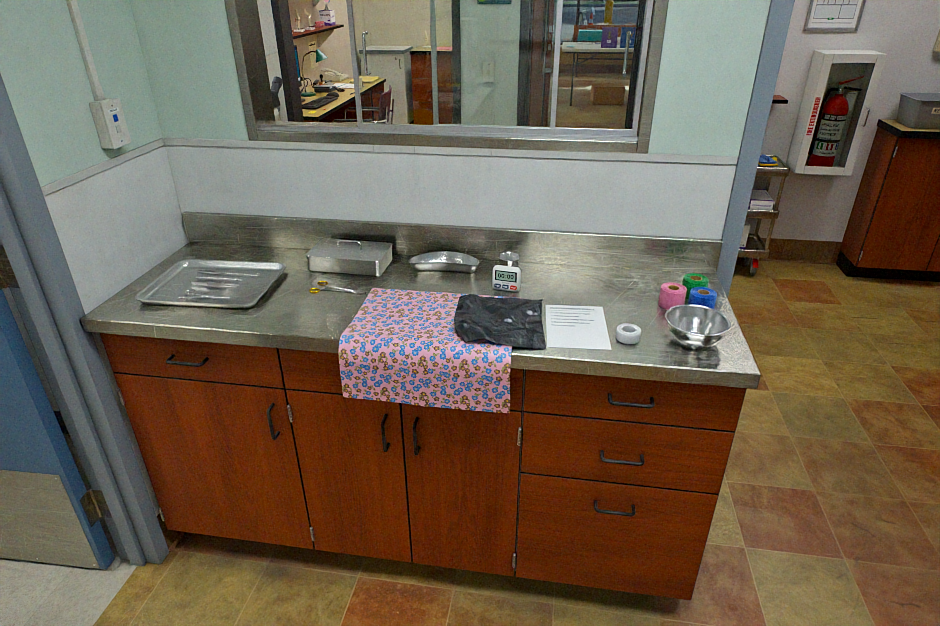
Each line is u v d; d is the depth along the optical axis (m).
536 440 1.557
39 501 1.835
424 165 1.772
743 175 1.629
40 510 1.855
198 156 1.875
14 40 1.349
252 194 1.907
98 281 1.647
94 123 1.591
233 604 1.861
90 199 1.598
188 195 1.946
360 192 1.844
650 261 1.773
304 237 1.921
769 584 1.904
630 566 1.718
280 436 1.699
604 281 1.724
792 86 3.501
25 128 1.392
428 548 1.821
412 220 1.860
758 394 2.749
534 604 1.852
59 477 1.770
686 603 1.850
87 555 1.934
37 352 1.620
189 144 1.857
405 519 1.777
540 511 1.673
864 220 3.599
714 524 2.111
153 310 1.601
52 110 1.461
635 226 1.756
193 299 1.649
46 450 1.723
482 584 1.914
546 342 1.446
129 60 1.701
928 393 2.743
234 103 1.776
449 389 1.456
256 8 1.749
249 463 1.771
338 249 1.805
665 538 1.646
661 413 1.455
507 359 1.402
